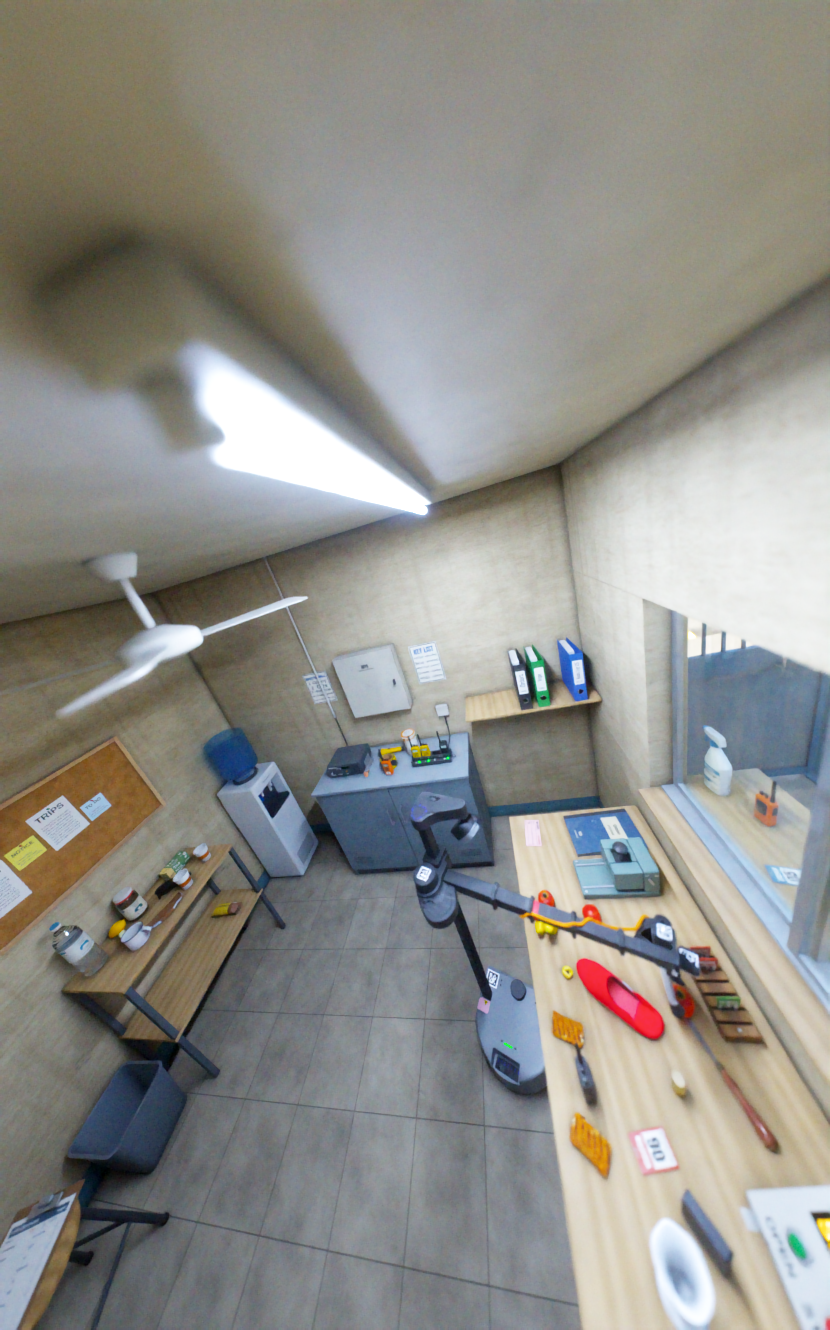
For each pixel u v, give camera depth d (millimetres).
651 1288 653
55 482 363
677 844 1169
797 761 2229
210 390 209
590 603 1661
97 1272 1241
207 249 170
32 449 293
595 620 1641
